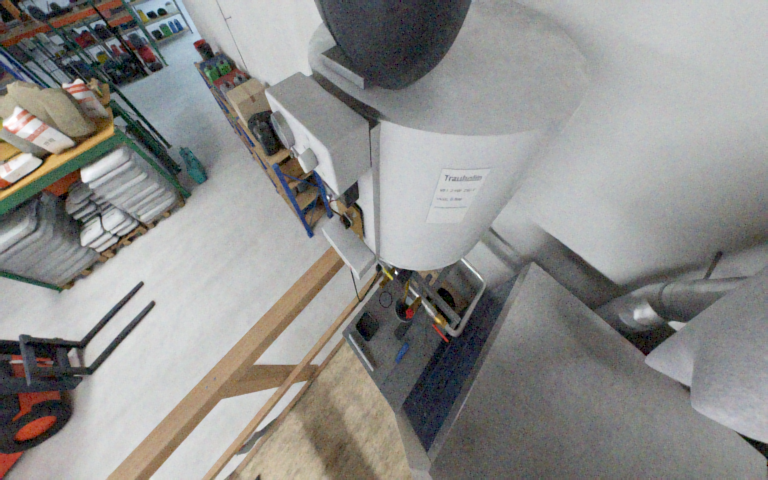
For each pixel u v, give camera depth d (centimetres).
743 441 42.3
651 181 49.2
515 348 53.9
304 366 102.9
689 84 37.8
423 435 58.9
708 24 33.1
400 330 98.8
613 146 51.7
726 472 40.2
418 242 40.9
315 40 33.5
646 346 70.7
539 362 52.1
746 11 29.9
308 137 21.9
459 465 43.8
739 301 27.0
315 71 29.3
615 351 52.3
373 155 26.1
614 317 59.6
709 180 41.7
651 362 43.5
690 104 38.9
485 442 45.4
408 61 16.3
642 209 53.3
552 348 53.5
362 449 122.5
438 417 57.6
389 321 102.7
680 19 35.0
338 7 14.4
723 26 32.1
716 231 44.5
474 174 25.7
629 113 46.4
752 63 31.6
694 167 42.6
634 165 50.3
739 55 32.2
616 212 58.4
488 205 32.7
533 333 55.4
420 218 34.4
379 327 101.5
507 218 90.8
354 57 17.2
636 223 55.9
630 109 46.0
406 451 62.4
